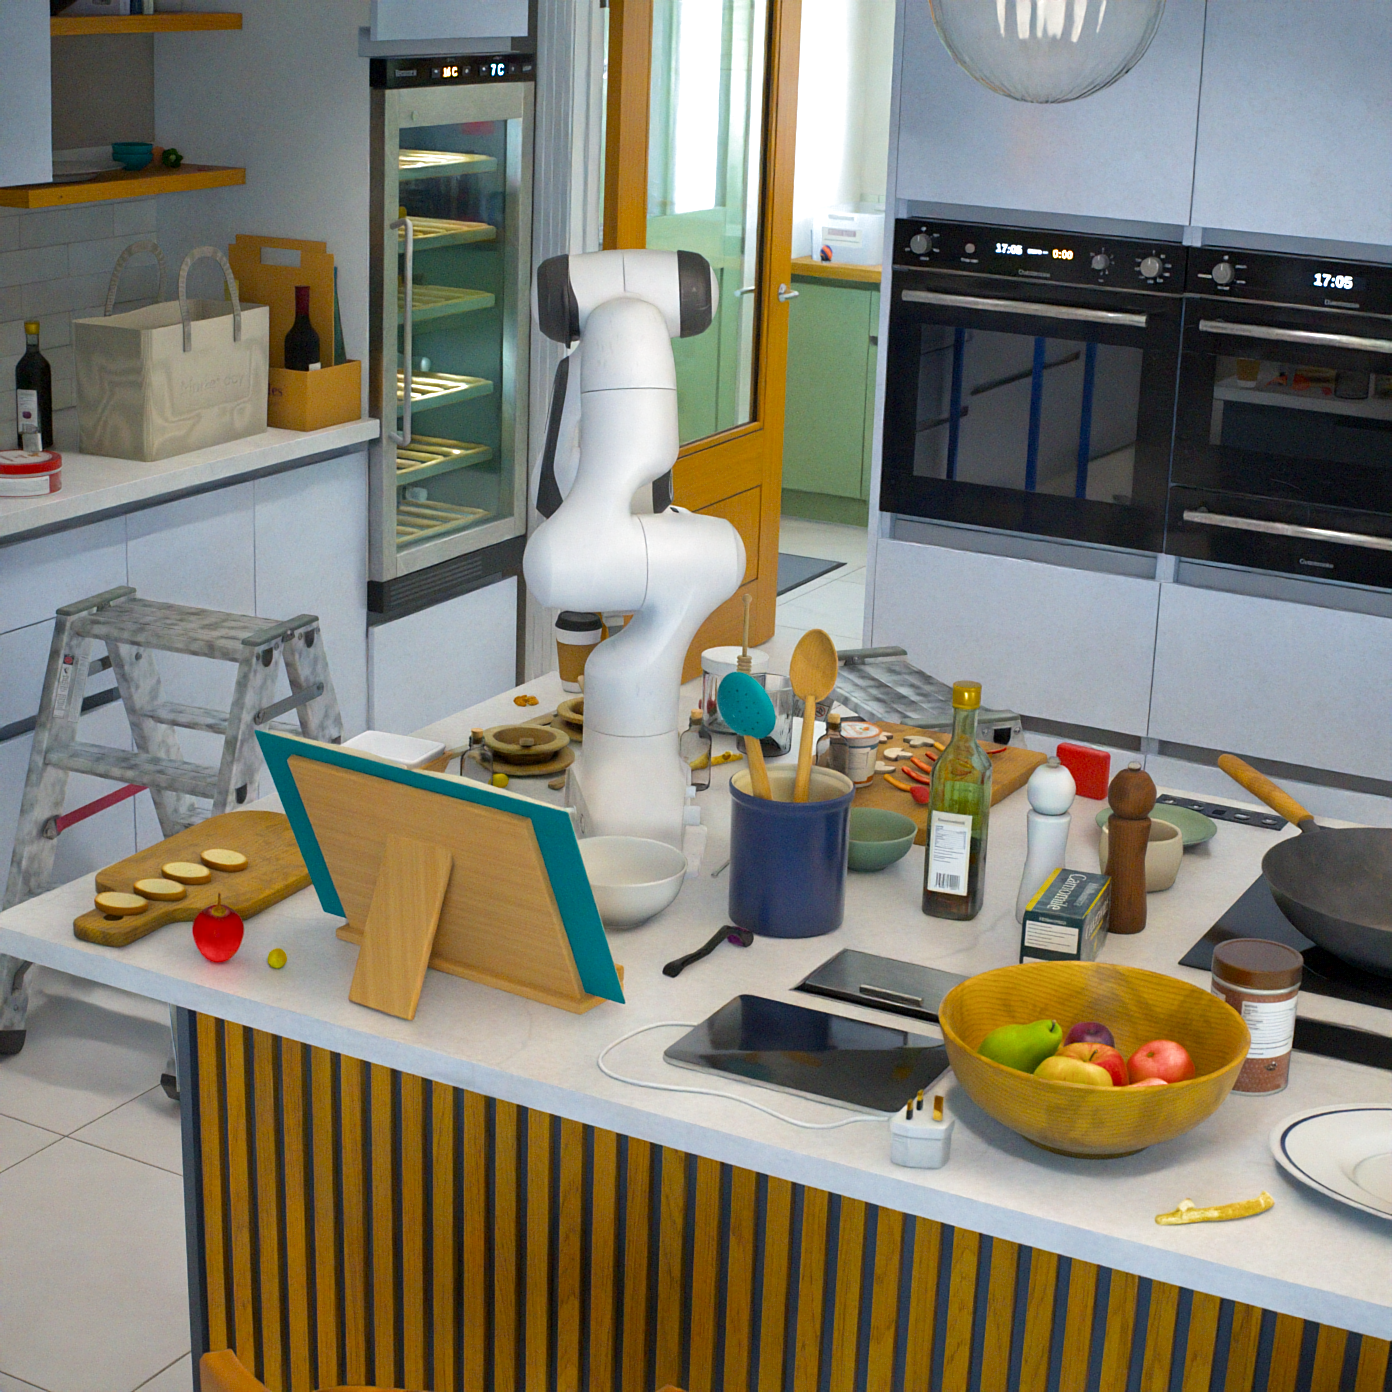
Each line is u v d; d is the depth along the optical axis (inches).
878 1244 100.18
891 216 192.67
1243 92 177.48
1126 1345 95.83
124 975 100.21
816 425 338.41
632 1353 107.56
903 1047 94.51
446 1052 93.32
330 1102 112.47
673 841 111.87
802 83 331.72
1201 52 178.25
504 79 223.66
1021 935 101.61
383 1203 112.38
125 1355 137.12
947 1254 99.30
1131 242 184.08
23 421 197.96
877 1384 101.82
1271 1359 93.00
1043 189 186.35
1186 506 186.82
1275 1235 81.75
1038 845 106.52
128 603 178.04
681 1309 105.98
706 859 114.12
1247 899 111.08
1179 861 112.10
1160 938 106.74
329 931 104.18
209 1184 117.42
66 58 209.23
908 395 195.50
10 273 207.39
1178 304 183.49
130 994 184.55
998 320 190.50
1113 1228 81.97
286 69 212.41
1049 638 194.59
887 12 344.90
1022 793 124.65
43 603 183.96
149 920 102.83
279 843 111.96
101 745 192.43
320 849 101.82
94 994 184.23
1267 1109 90.93
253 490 204.39
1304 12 174.05
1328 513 181.75
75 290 214.83
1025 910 101.32
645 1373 107.74
